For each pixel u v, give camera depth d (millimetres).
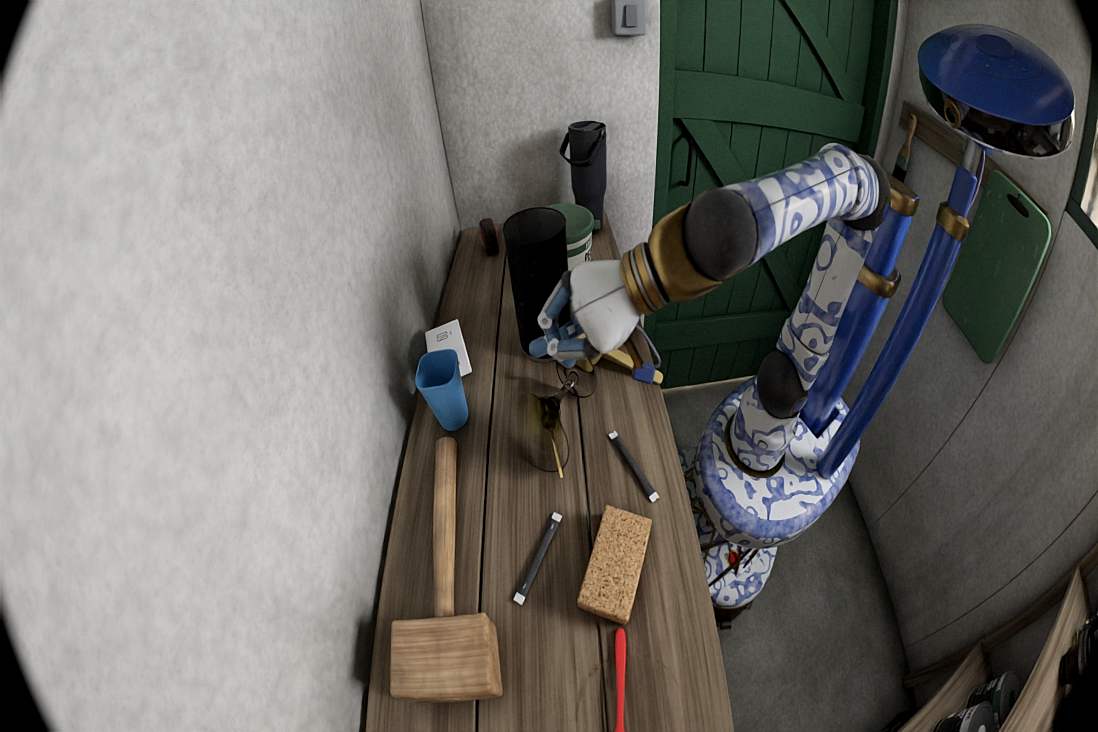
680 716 267
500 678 304
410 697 257
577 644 334
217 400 190
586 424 527
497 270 820
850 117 808
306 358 315
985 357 438
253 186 231
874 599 811
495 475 485
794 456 661
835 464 575
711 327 1339
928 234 675
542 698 298
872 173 304
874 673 641
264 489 231
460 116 806
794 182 284
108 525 73
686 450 1107
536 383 589
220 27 151
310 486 298
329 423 347
